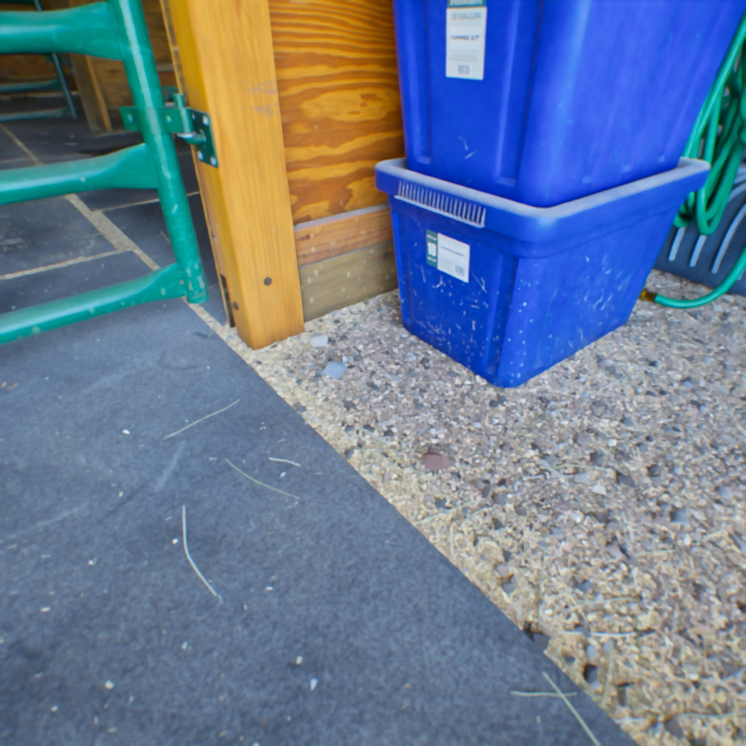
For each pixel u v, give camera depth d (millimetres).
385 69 1107
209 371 1051
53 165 794
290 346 1135
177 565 670
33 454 844
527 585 651
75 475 805
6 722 517
